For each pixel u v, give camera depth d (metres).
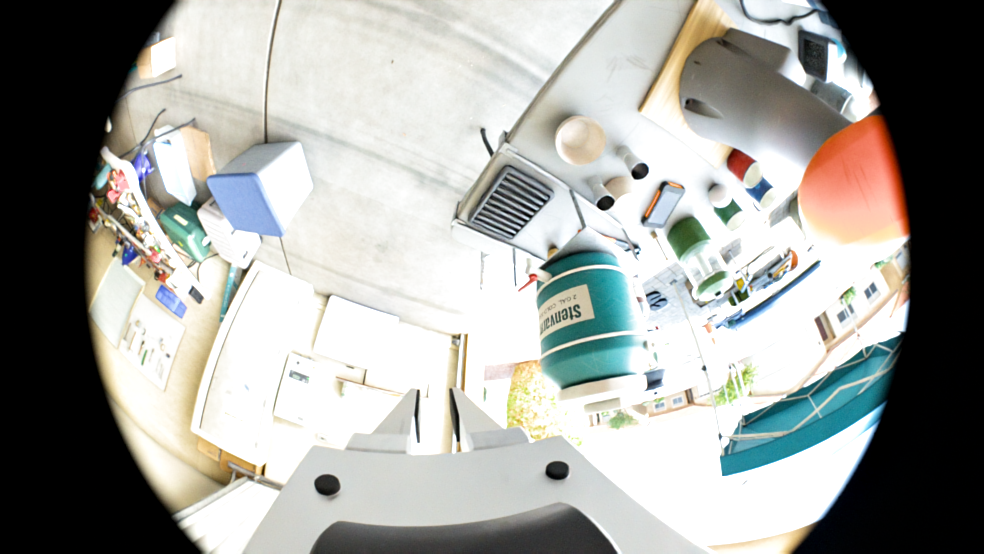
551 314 0.433
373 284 2.206
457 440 0.087
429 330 3.047
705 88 0.243
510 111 1.010
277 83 0.705
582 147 0.434
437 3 0.592
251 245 1.460
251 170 0.747
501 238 0.659
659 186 0.498
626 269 0.521
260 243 1.618
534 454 0.050
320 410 1.768
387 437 0.058
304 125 0.945
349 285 2.240
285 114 0.861
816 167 0.087
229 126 0.775
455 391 0.114
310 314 2.262
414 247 1.778
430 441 2.223
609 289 0.401
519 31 0.706
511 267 1.397
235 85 0.596
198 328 1.315
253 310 1.672
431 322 2.856
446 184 1.346
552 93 0.359
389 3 0.557
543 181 0.514
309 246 1.755
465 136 1.115
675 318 2.966
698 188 0.485
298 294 2.106
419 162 1.224
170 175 0.702
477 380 2.759
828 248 0.090
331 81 0.794
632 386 0.312
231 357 1.283
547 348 0.410
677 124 0.359
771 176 0.394
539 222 0.611
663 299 2.423
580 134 0.417
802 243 1.540
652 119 0.363
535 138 0.434
